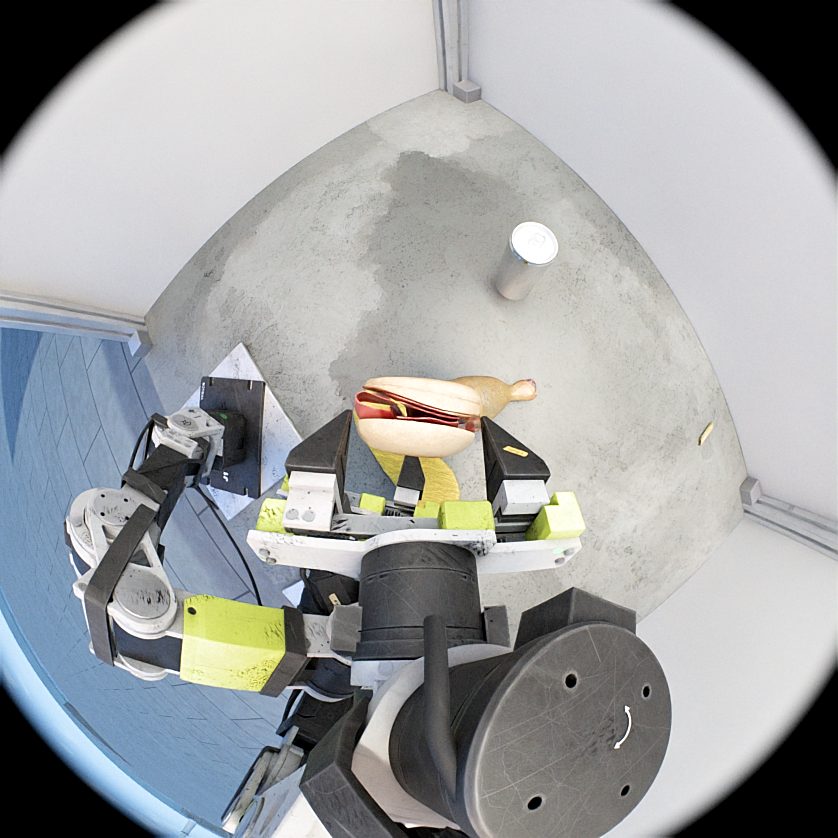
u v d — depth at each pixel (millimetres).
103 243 271
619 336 405
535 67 236
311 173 433
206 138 263
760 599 225
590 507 425
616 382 410
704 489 400
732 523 393
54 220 155
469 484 440
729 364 338
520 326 420
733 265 231
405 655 92
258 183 422
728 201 173
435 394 177
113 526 139
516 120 384
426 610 105
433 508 303
